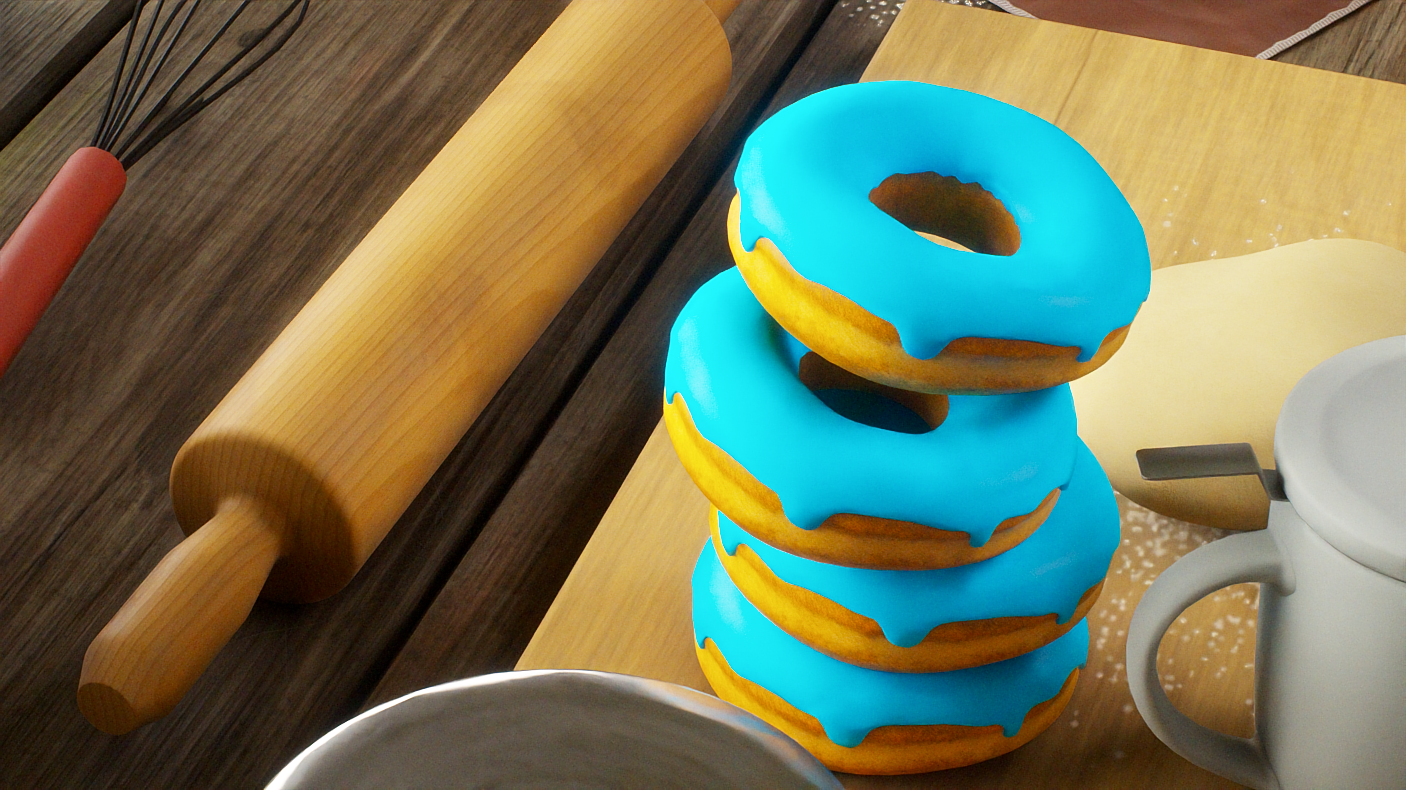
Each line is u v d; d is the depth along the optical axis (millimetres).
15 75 1162
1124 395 931
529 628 942
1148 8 1204
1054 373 806
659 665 900
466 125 1050
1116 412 928
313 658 931
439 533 976
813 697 848
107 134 1095
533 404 1026
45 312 1056
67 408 1018
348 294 968
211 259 1080
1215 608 921
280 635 939
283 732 908
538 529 976
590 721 763
